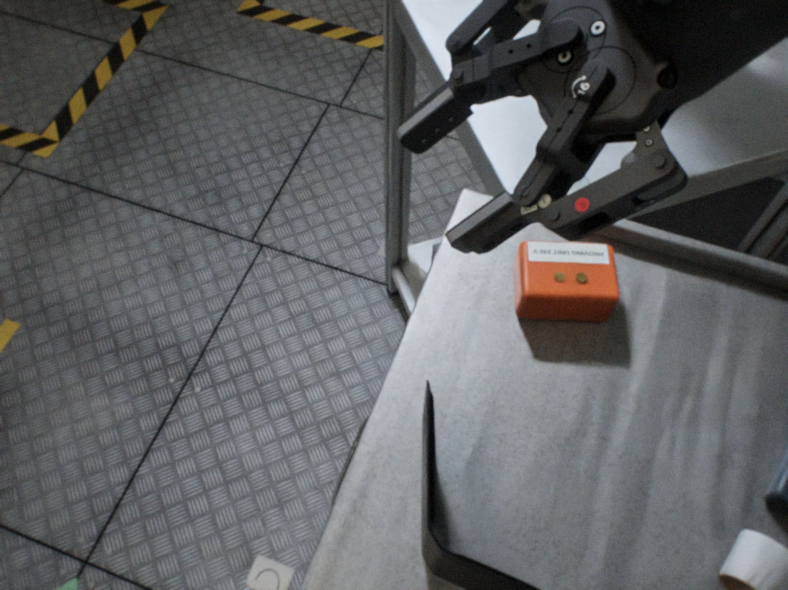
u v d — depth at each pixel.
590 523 0.561
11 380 1.593
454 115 0.368
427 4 0.936
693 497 0.571
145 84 2.052
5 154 1.921
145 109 2.003
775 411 0.608
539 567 0.545
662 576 0.542
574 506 0.568
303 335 1.650
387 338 1.646
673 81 0.295
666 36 0.282
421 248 1.586
